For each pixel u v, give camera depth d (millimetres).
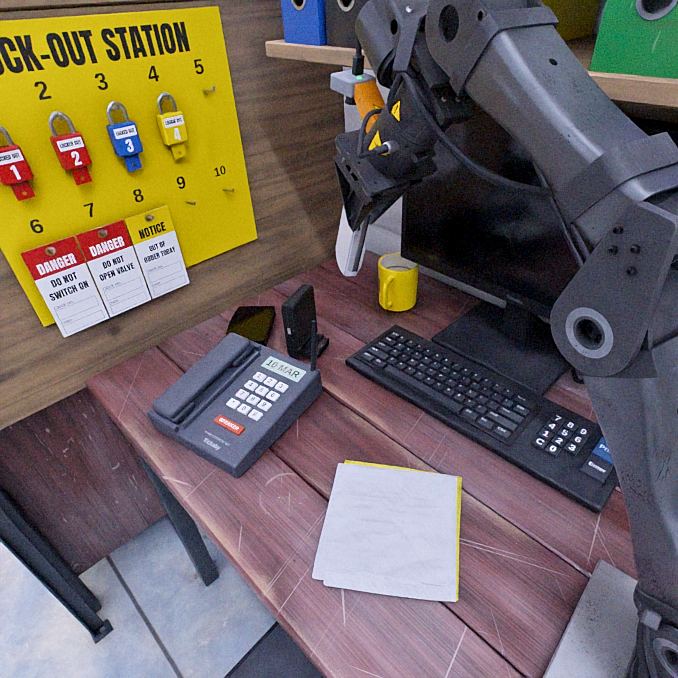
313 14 599
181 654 1131
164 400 686
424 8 402
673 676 360
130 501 1181
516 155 661
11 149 602
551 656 469
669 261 262
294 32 637
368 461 663
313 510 605
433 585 519
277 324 925
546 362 798
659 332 303
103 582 1271
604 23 395
